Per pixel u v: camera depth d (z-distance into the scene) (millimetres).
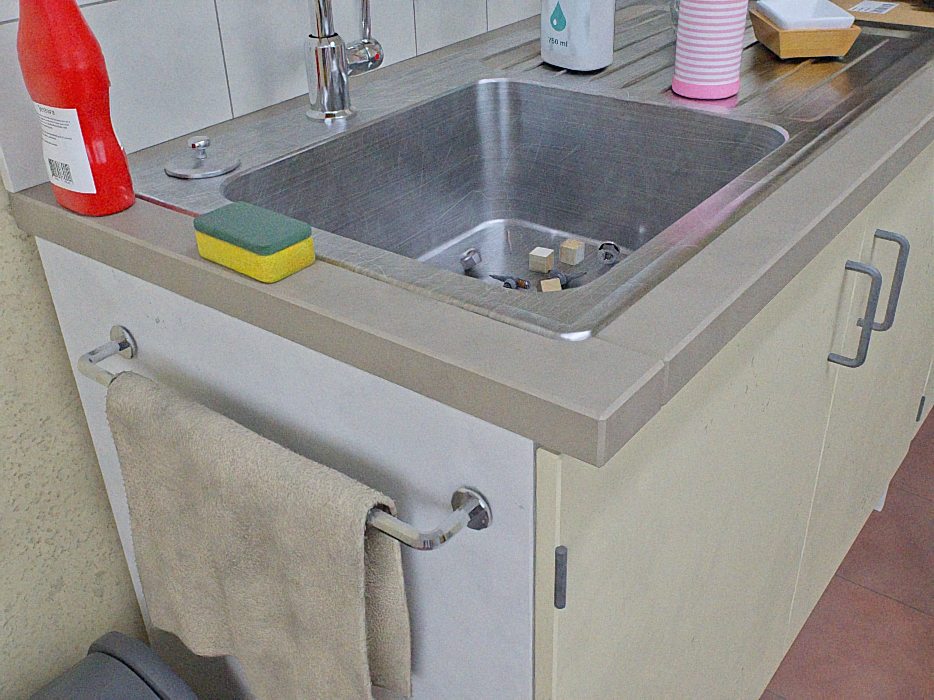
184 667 1095
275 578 730
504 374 569
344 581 652
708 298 643
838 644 1541
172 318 777
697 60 1019
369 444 683
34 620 1020
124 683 908
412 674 784
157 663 922
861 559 1703
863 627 1570
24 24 736
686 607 876
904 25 1266
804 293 887
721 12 989
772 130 942
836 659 1515
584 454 549
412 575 721
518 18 1367
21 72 820
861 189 825
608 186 1085
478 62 1175
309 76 975
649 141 1033
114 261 788
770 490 1000
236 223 699
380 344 621
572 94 1070
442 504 660
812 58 1159
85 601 1068
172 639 1081
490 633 691
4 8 794
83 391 944
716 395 768
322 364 677
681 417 718
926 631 1559
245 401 763
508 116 1128
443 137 1084
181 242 747
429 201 1090
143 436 748
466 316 631
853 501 1422
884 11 1337
